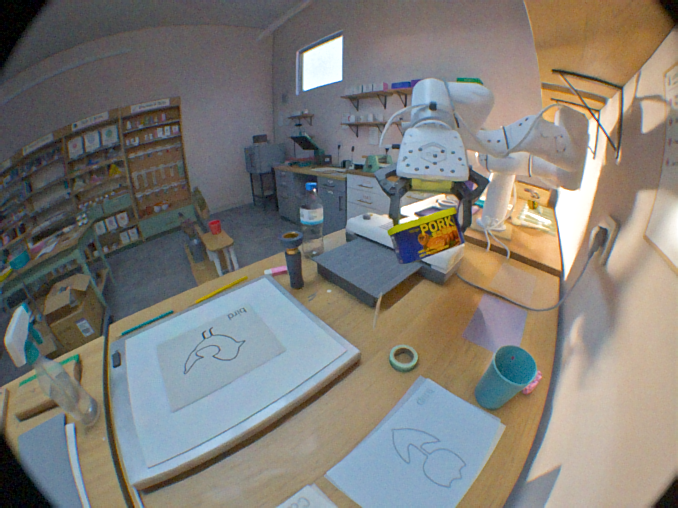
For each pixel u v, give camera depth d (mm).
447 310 440
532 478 125
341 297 480
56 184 1351
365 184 1916
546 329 361
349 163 2311
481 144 309
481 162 667
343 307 452
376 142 2460
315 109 2949
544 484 97
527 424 204
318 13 2147
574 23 95
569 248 548
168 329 324
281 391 257
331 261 537
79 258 965
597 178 366
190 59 2233
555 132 296
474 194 276
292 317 385
